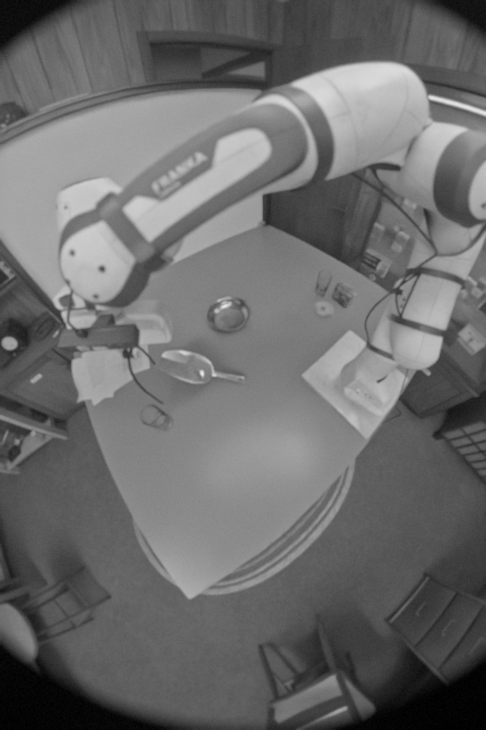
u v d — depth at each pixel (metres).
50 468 1.149
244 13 0.414
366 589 0.735
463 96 0.244
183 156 0.107
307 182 0.167
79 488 1.096
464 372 0.826
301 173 0.140
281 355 0.763
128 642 0.507
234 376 0.699
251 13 0.422
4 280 0.685
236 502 0.501
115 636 0.516
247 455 0.576
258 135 0.105
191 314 0.890
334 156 0.136
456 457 1.121
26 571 0.632
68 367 1.096
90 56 0.329
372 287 0.967
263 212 1.264
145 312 0.314
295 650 0.537
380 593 0.701
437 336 0.307
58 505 0.999
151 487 0.518
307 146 0.117
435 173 0.127
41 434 1.121
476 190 0.106
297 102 0.100
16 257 0.523
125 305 0.185
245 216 1.216
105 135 0.476
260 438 0.603
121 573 0.802
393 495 1.060
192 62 1.060
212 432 0.616
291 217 1.675
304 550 0.931
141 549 0.915
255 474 0.545
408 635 0.392
